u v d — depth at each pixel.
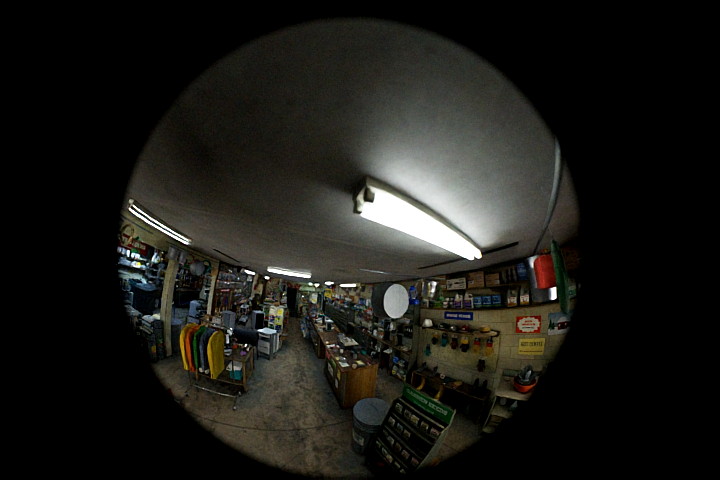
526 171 0.177
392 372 2.509
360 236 0.860
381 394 1.806
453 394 1.150
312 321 4.850
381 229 0.742
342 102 0.182
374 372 1.877
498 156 0.196
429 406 0.556
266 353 2.756
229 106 0.135
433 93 0.131
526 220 0.379
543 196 0.202
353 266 1.894
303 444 0.556
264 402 1.146
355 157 0.325
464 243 0.625
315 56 0.086
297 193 0.484
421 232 0.548
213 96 0.092
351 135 0.261
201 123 0.137
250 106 0.156
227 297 4.123
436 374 1.698
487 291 1.504
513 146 0.144
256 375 1.798
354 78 0.132
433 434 0.318
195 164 0.251
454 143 0.223
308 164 0.351
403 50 0.067
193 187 0.354
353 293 6.280
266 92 0.137
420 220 0.448
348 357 2.202
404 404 0.702
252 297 7.135
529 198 0.256
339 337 3.006
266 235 0.942
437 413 0.463
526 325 0.741
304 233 0.866
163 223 0.627
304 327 6.106
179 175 0.260
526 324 0.746
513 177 0.225
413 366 2.236
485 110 0.113
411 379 1.938
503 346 0.939
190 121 0.112
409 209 0.433
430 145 0.251
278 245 1.177
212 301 2.997
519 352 0.665
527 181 0.203
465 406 0.851
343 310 6.201
